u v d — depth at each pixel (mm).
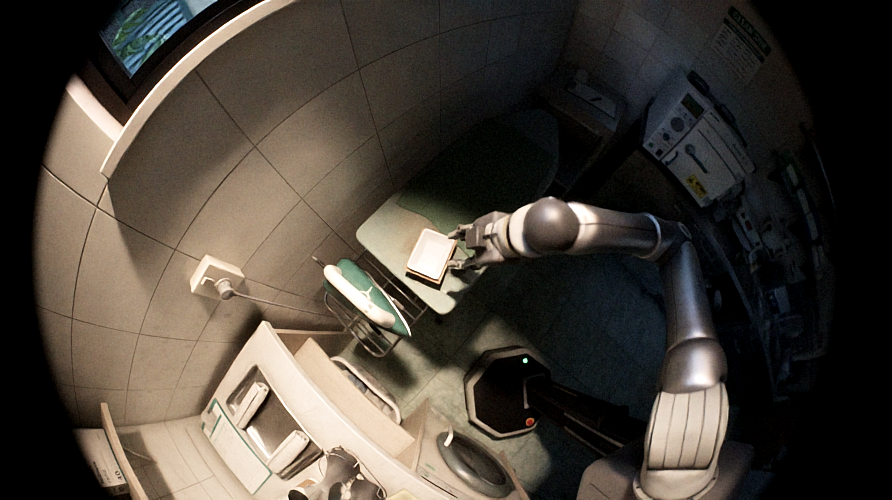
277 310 635
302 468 397
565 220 238
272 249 483
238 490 303
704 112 351
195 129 178
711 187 506
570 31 827
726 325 689
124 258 133
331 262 752
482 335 1368
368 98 427
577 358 1290
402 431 712
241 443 396
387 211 673
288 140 347
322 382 769
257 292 511
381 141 565
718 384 89
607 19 594
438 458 668
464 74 601
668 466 86
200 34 101
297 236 537
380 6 256
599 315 1372
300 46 227
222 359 484
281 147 344
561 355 1304
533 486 995
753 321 431
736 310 633
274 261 512
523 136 766
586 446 447
